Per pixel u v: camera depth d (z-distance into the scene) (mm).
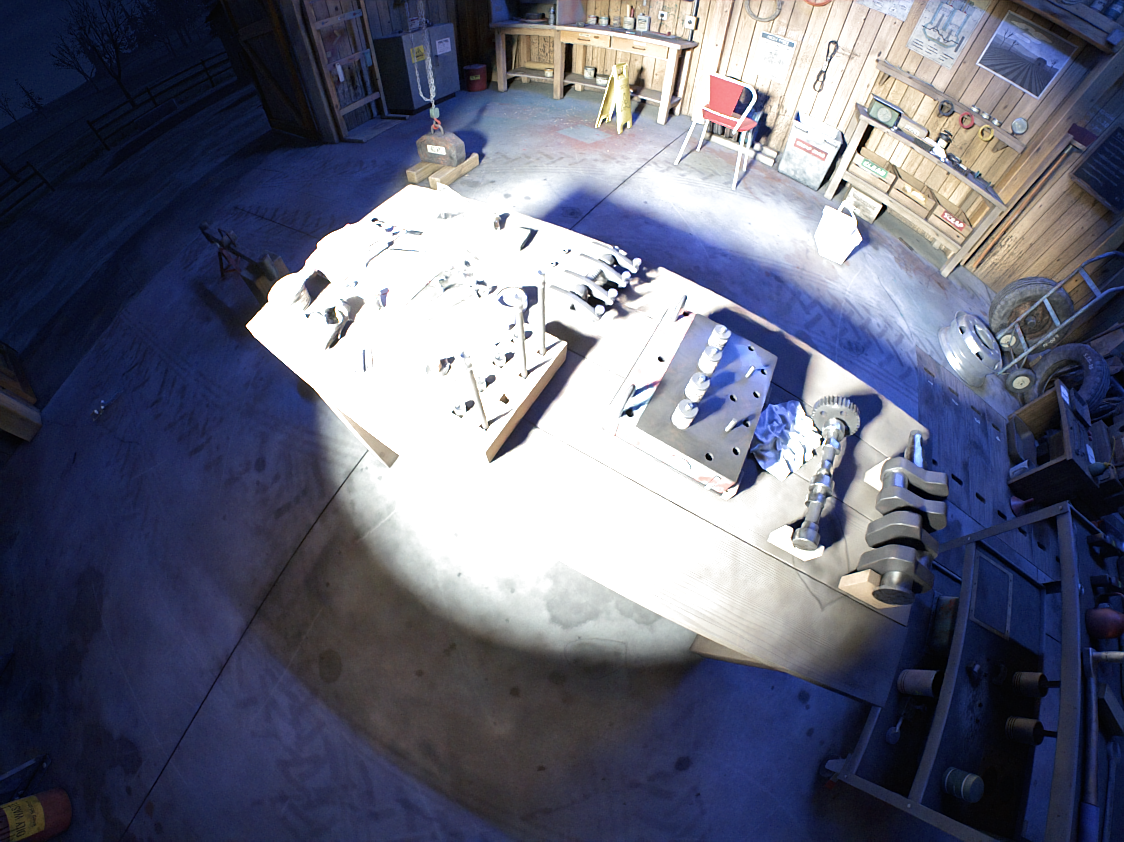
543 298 520
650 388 549
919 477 451
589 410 635
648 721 1022
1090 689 283
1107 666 303
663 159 2575
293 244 2097
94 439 1402
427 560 1272
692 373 562
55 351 1772
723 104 1891
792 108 2506
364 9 2033
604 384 658
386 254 804
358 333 706
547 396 645
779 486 578
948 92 1504
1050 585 662
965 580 756
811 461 597
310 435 1473
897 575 399
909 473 460
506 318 719
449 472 584
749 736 967
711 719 1012
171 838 588
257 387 1580
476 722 1016
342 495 1364
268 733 897
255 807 737
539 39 3091
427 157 2300
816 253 2132
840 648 447
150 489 1299
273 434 1469
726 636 473
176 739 797
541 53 3249
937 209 1938
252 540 1249
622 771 935
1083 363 1168
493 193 2254
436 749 958
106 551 1116
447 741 975
